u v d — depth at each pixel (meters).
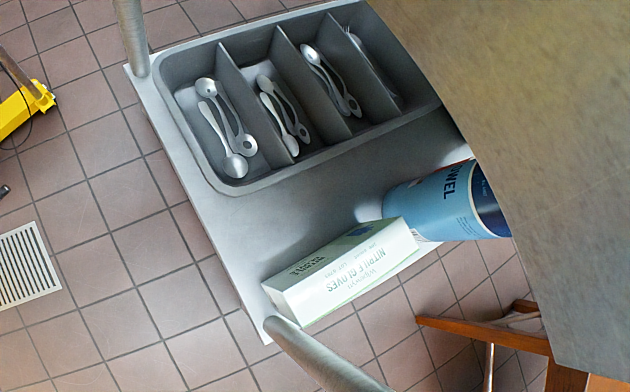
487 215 0.324
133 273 0.782
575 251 0.071
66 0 0.974
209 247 0.793
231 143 0.595
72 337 0.747
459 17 0.084
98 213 0.816
